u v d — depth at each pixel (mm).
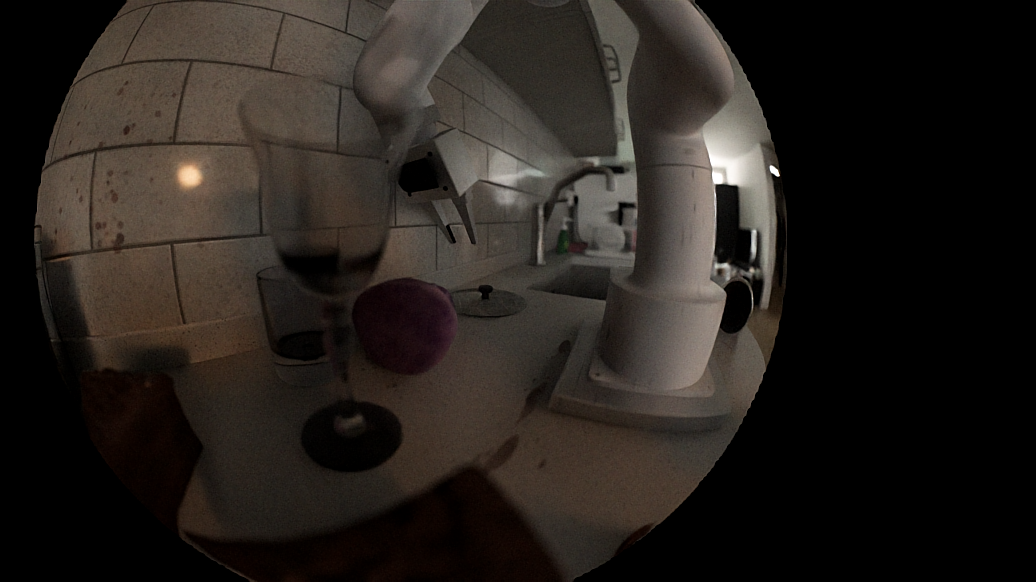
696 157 106
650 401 113
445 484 58
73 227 93
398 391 199
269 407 163
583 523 53
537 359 236
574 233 1381
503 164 664
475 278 577
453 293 466
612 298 178
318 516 77
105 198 126
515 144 724
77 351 79
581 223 1396
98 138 104
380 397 191
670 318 117
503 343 278
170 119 168
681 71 65
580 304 381
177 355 184
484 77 580
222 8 165
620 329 159
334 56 292
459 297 439
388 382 213
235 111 219
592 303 379
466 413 169
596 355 188
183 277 198
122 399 52
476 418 162
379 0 326
